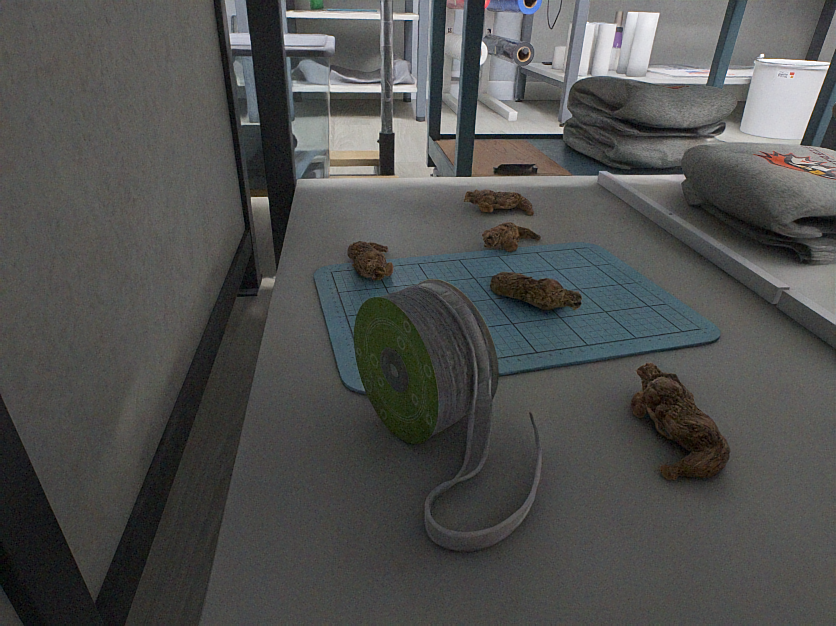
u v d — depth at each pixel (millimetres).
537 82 3046
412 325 326
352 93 2958
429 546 304
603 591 283
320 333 496
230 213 817
